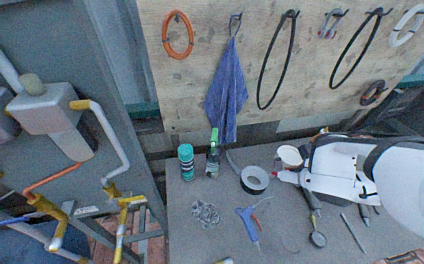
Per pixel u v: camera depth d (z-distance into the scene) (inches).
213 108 28.20
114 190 18.19
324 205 30.00
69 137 13.66
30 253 29.01
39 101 9.57
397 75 33.47
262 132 45.69
